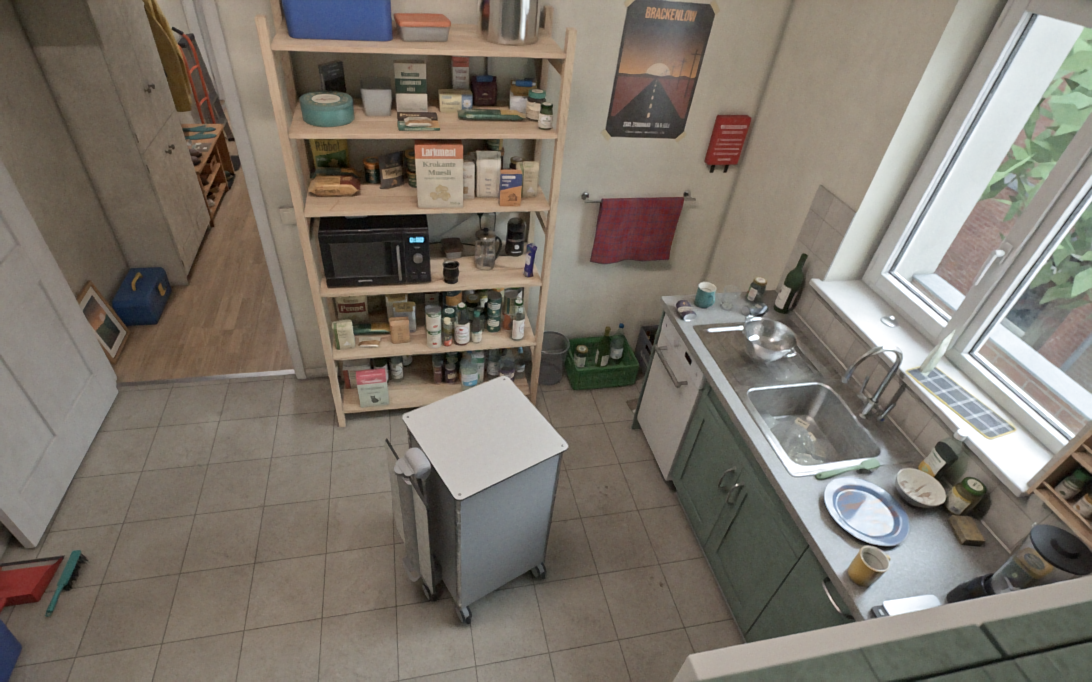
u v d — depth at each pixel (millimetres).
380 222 2609
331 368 2924
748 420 2200
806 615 1958
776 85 2796
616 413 3453
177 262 3946
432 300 3203
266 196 2729
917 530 1882
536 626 2466
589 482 3056
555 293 3449
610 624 2497
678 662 2400
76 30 3020
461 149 2351
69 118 3270
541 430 2127
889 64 2156
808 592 1939
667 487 3071
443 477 1936
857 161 2342
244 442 3078
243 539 2661
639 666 2376
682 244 3405
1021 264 1930
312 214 2388
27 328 2575
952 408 2004
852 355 2439
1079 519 1598
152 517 2709
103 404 3111
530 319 3540
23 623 2317
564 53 2182
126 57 3347
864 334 2311
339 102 2245
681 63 2719
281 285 3032
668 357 2817
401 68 2318
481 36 2227
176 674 2222
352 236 2524
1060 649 290
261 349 3633
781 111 2775
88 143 3370
